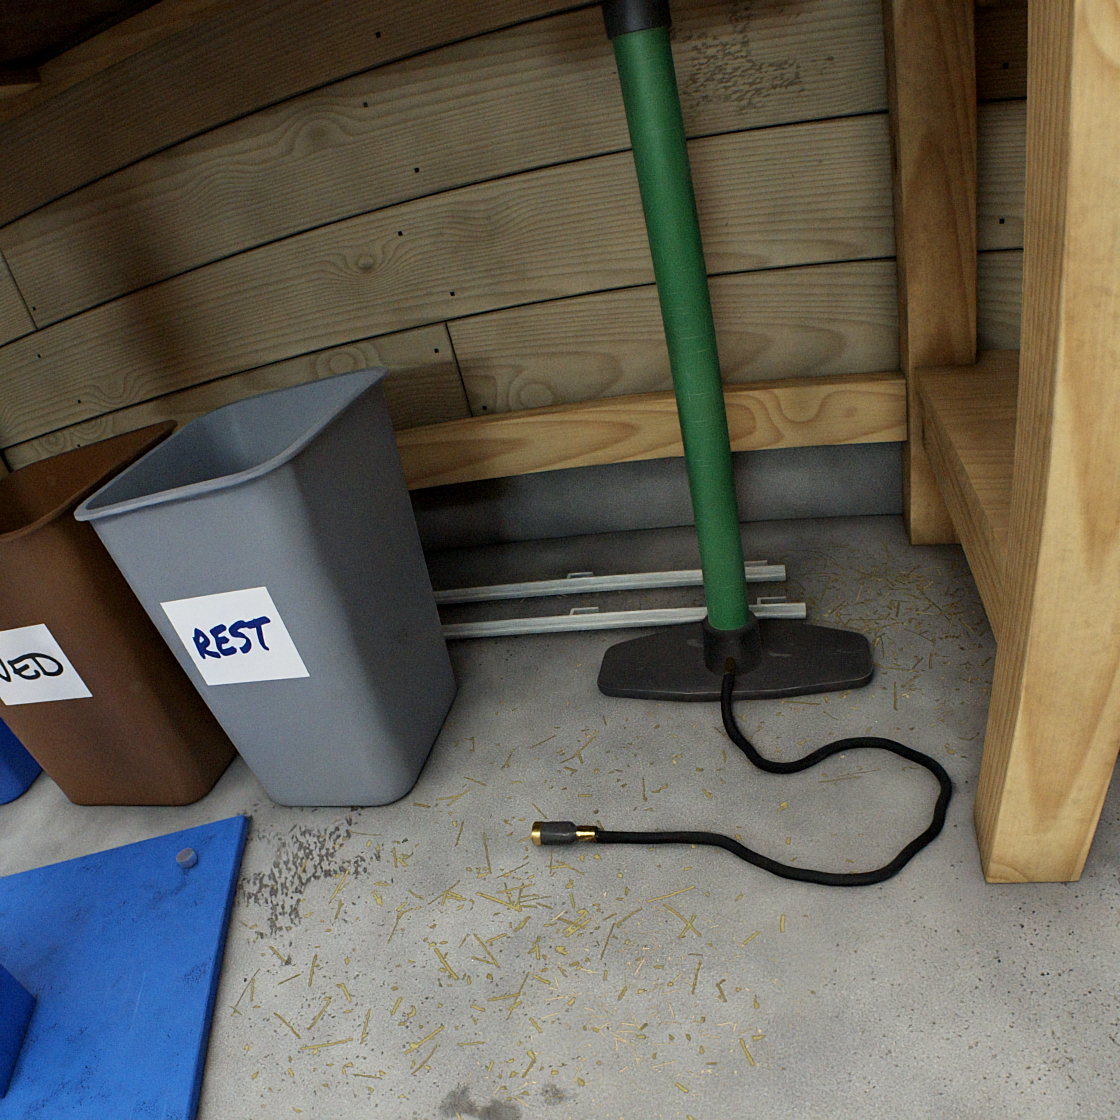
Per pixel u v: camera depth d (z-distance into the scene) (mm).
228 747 860
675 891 612
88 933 696
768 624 819
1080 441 341
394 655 718
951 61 572
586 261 837
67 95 781
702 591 914
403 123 765
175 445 687
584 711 798
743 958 556
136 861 758
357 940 644
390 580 704
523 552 1079
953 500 674
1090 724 443
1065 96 258
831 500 968
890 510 957
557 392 951
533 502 1060
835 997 516
